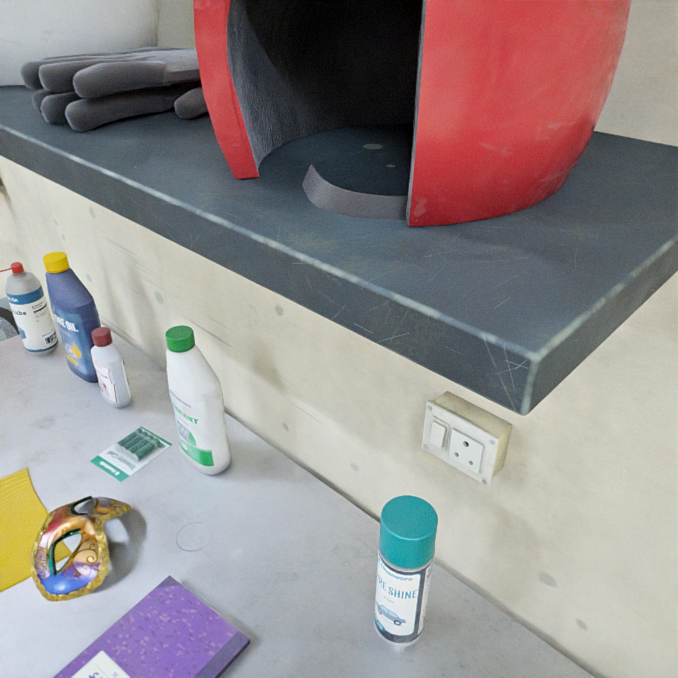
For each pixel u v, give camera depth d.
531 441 0.659
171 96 0.512
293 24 0.428
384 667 0.726
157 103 0.506
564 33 0.274
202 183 0.373
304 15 0.432
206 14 0.324
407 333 0.260
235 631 0.753
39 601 0.796
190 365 0.897
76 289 1.104
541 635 0.778
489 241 0.303
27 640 0.752
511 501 0.717
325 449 0.958
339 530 0.894
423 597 0.707
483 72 0.266
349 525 0.901
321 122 0.470
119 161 0.409
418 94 0.273
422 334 0.254
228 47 0.358
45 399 1.145
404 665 0.728
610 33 0.300
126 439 1.032
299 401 0.953
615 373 0.557
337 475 0.965
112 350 1.076
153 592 0.798
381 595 0.715
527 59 0.270
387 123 0.495
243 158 0.371
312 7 0.434
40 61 0.471
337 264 0.281
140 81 0.472
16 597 0.801
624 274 0.274
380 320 0.269
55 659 0.732
